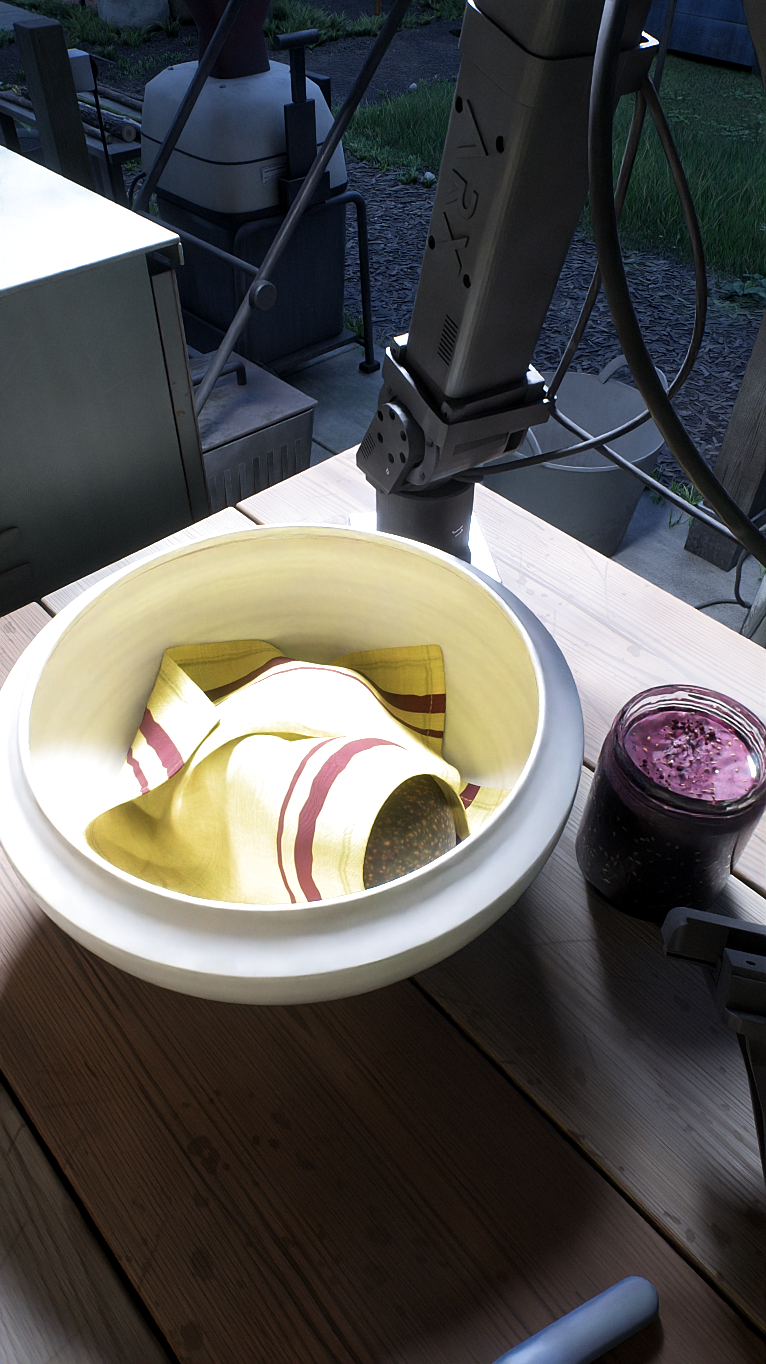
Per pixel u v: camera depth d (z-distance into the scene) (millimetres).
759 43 249
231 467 1767
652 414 187
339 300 2389
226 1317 311
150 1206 335
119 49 5189
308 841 328
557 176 367
